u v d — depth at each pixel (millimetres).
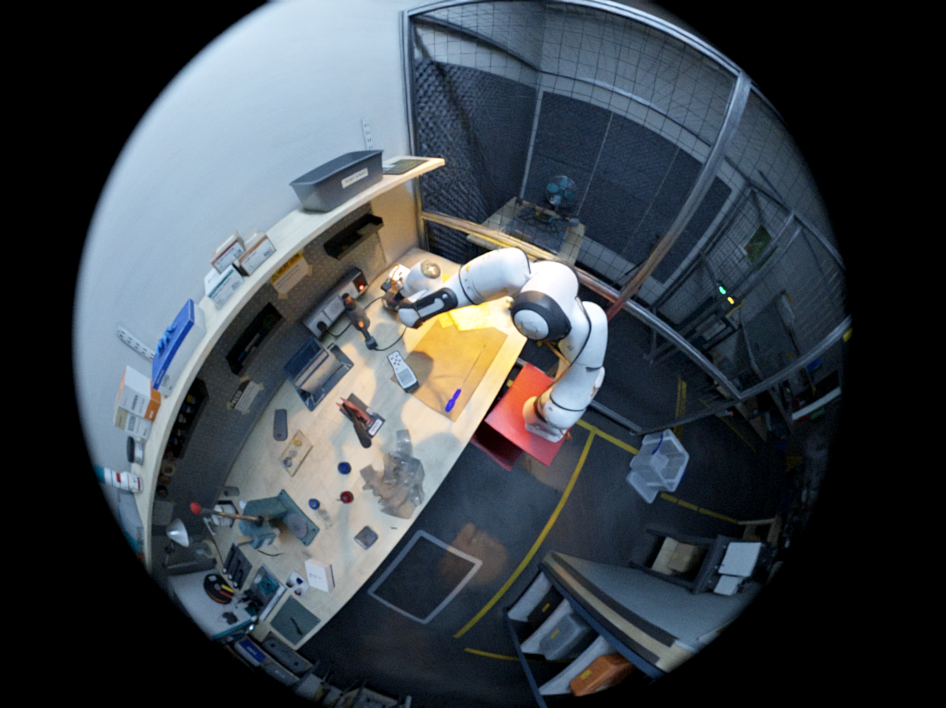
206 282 264
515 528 1188
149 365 166
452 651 514
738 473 969
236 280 304
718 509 838
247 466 560
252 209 360
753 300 928
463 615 775
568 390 497
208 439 399
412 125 598
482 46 435
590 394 532
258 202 365
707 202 862
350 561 452
